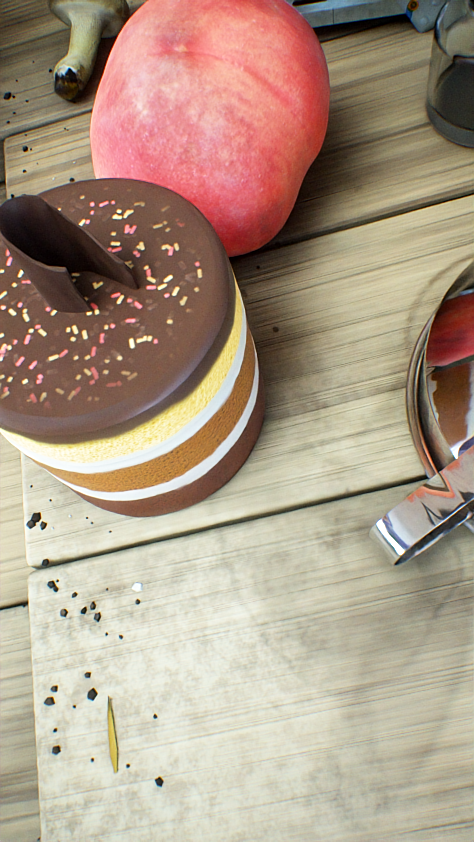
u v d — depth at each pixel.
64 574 0.230
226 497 0.230
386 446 0.227
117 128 0.216
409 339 0.241
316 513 0.222
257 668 0.206
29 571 0.265
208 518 0.229
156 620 0.218
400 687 0.196
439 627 0.201
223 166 0.212
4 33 0.360
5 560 0.269
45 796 0.203
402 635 0.202
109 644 0.218
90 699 0.211
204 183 0.215
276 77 0.211
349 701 0.198
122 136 0.215
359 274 0.256
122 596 0.223
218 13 0.209
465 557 0.208
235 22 0.209
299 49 0.216
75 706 0.212
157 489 0.208
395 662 0.199
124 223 0.188
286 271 0.263
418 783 0.186
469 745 0.187
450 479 0.188
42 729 0.211
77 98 0.328
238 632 0.211
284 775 0.193
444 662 0.197
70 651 0.219
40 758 0.208
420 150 0.275
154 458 0.188
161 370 0.166
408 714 0.193
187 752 0.200
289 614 0.211
